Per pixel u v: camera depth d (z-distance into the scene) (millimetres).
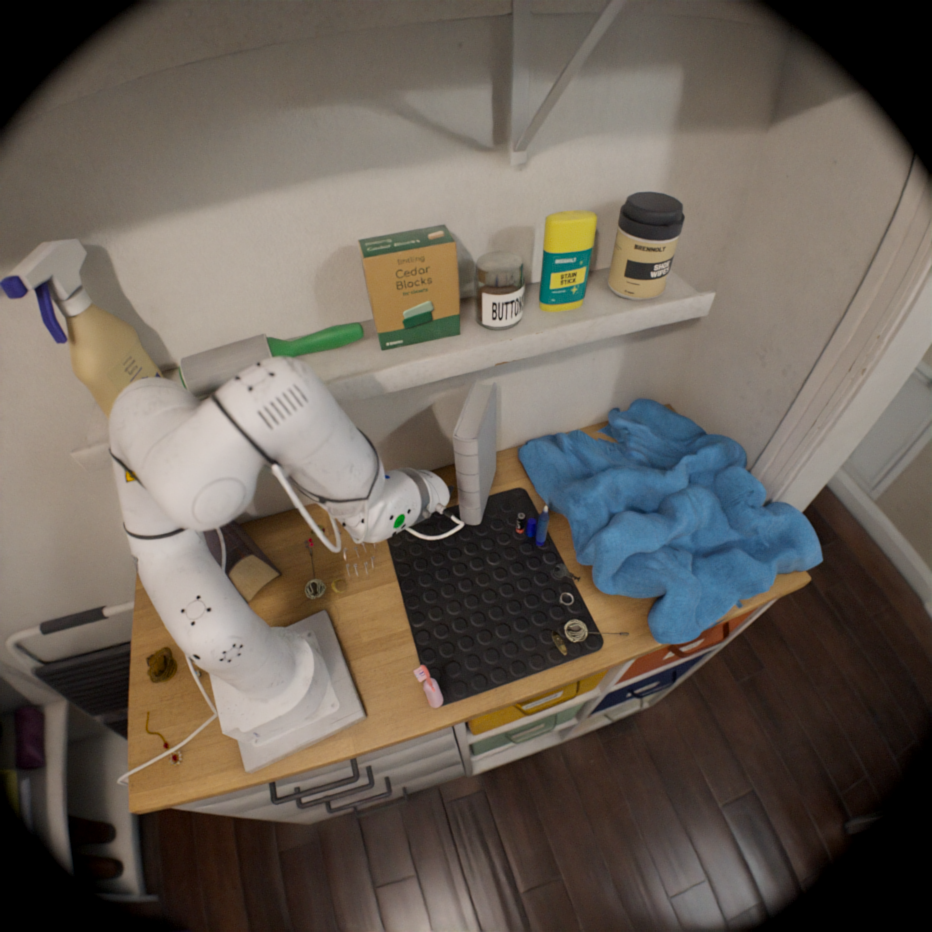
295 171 497
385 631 747
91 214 458
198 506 351
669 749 1403
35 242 454
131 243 494
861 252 542
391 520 565
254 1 358
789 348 702
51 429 624
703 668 1548
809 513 1890
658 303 618
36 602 879
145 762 633
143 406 383
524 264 671
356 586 797
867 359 570
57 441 641
